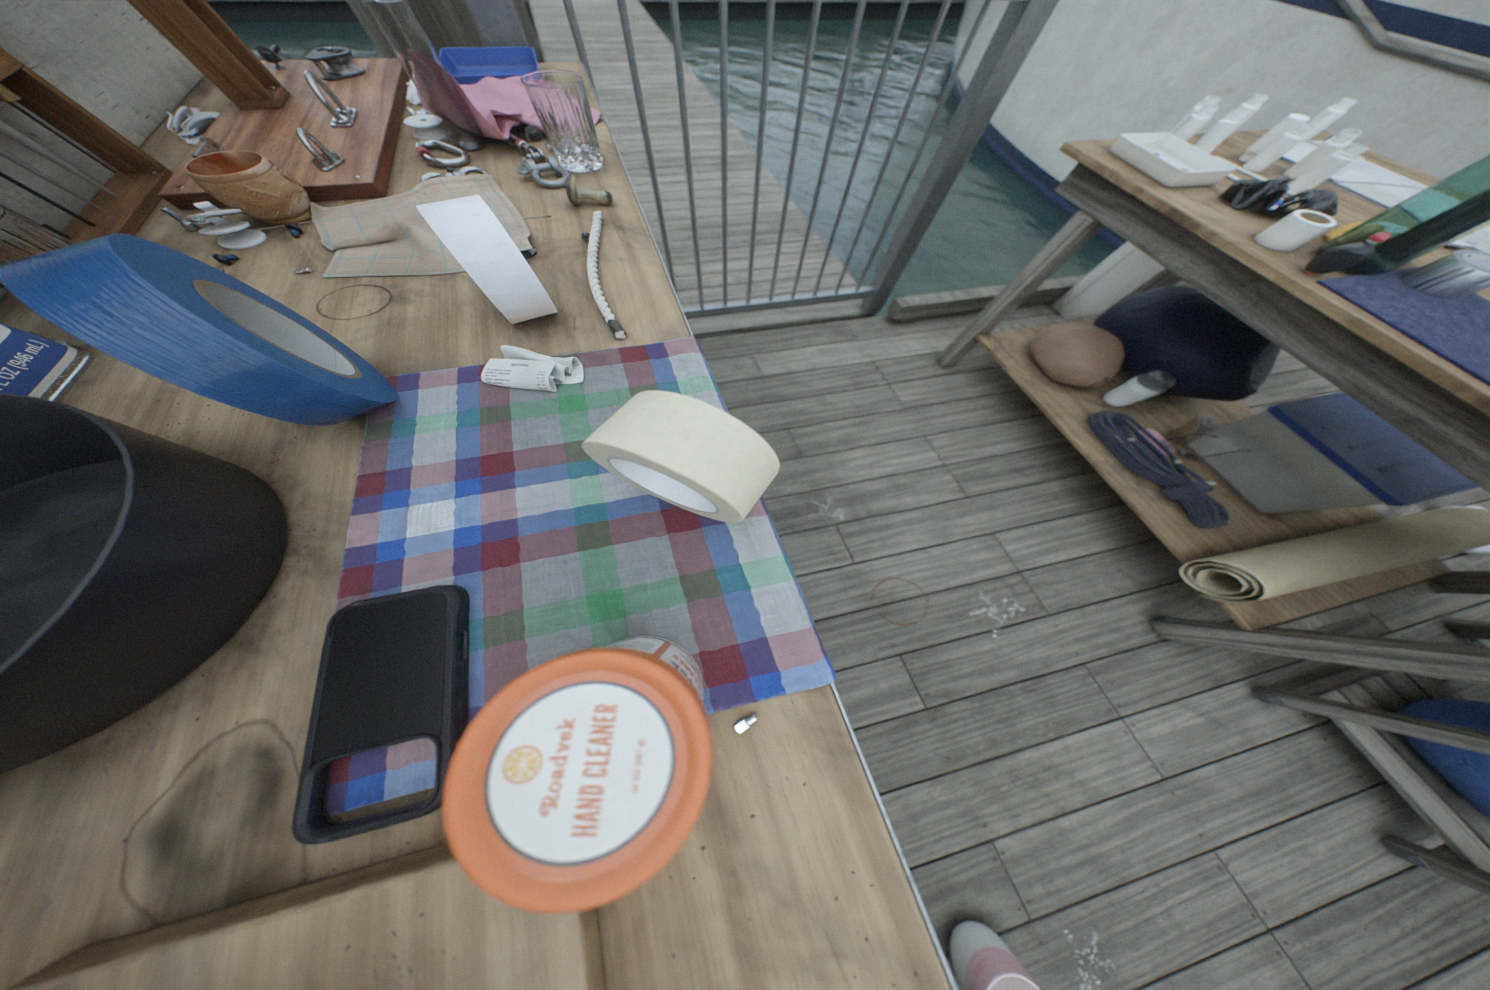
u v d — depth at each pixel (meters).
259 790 0.178
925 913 0.167
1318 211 0.692
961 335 1.386
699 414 0.160
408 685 0.189
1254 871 0.816
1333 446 0.866
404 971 0.140
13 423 0.212
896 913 0.166
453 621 0.205
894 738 0.909
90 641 0.153
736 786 0.185
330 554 0.233
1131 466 1.067
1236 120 0.775
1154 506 1.012
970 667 0.992
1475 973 0.754
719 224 1.990
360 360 0.284
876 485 1.251
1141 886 0.798
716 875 0.170
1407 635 1.076
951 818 0.840
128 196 0.398
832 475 1.263
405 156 0.483
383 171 0.445
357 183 0.415
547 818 0.116
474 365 0.311
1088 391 1.211
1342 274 0.638
